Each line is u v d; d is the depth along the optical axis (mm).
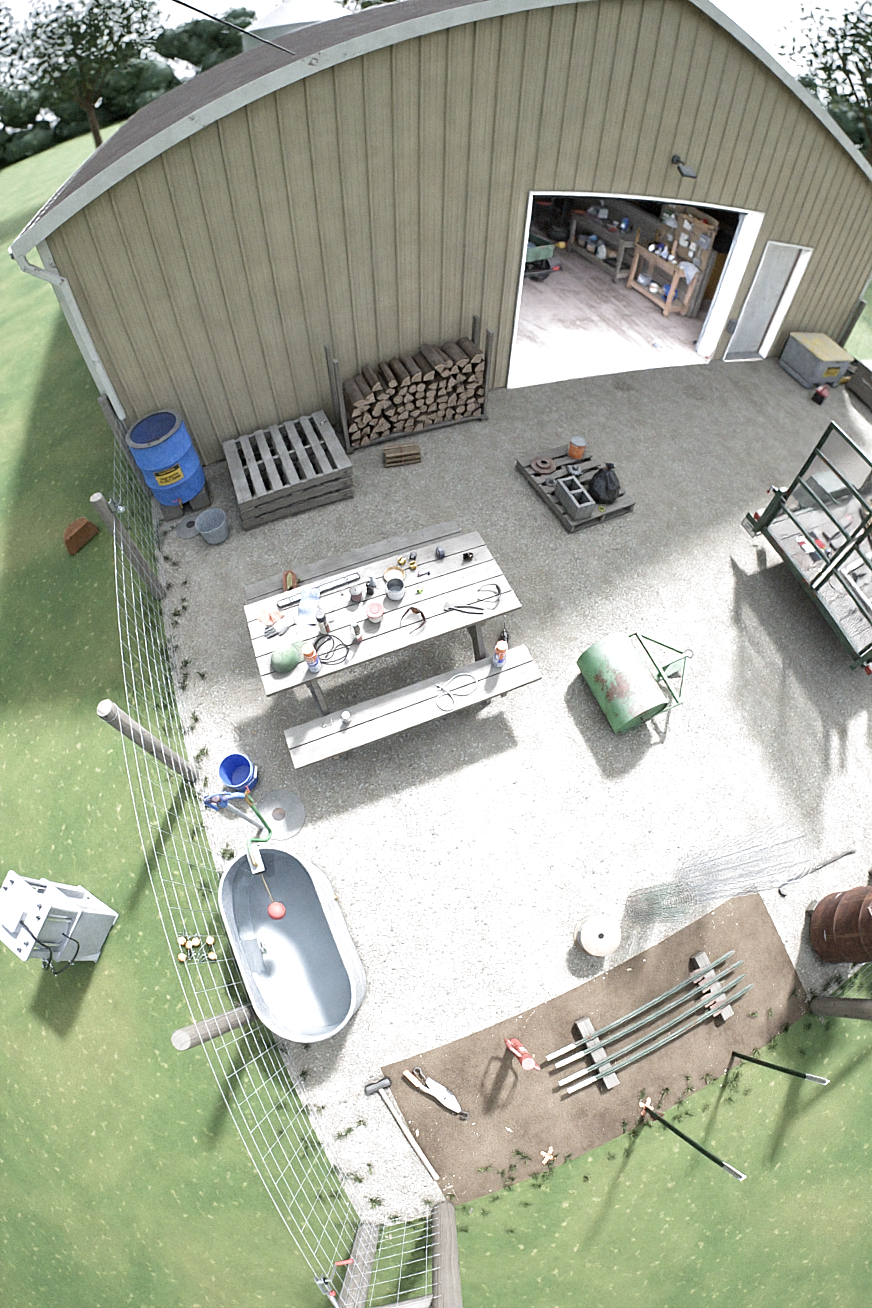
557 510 5050
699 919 3427
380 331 4865
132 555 4010
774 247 5299
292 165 3094
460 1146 2677
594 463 5339
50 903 2581
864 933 2663
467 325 5160
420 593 3759
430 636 3603
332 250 3914
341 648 3558
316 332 4601
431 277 4511
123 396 4242
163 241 3209
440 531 4424
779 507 4278
